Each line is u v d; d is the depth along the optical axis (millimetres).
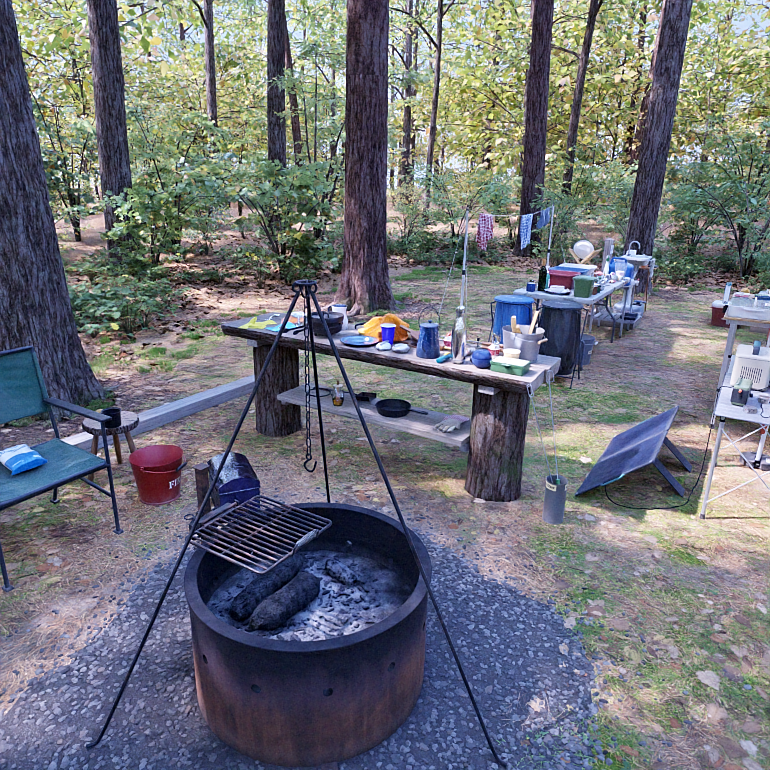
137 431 4221
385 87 7661
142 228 10020
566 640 2384
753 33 31426
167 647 2307
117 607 2512
